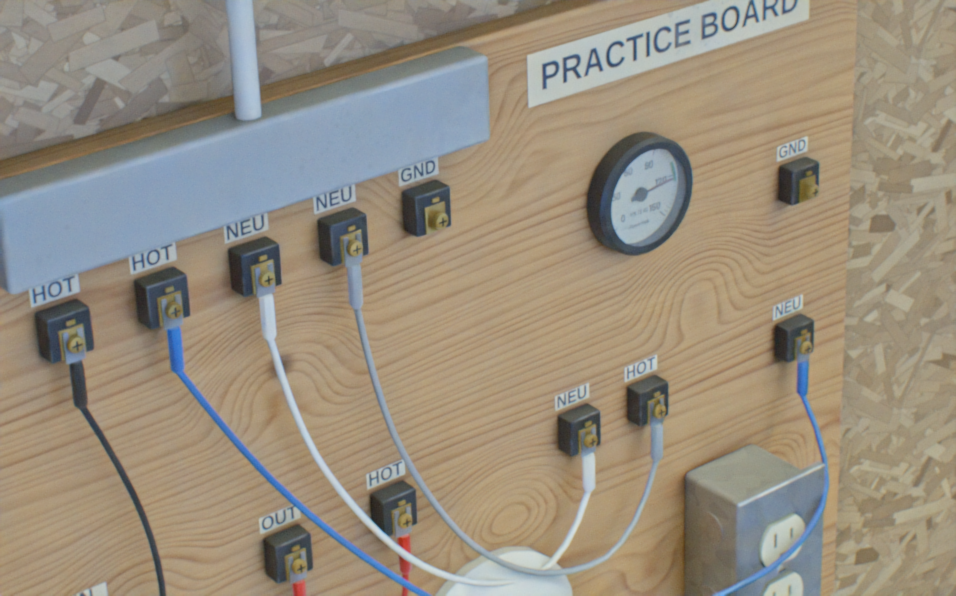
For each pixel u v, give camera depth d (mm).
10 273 882
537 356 1113
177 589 1015
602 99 1084
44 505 954
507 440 1119
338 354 1031
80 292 931
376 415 1058
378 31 1011
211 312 977
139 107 944
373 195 1013
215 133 924
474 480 1113
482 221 1061
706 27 1113
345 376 1038
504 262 1078
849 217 1263
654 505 1206
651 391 1157
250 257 966
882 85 1244
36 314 918
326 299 1016
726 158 1153
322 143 958
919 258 1316
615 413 1163
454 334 1073
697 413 1204
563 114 1071
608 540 1192
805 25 1159
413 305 1050
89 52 920
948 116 1290
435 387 1076
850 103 1201
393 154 984
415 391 1069
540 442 1134
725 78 1134
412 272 1043
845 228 1232
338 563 1073
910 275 1316
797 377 1228
